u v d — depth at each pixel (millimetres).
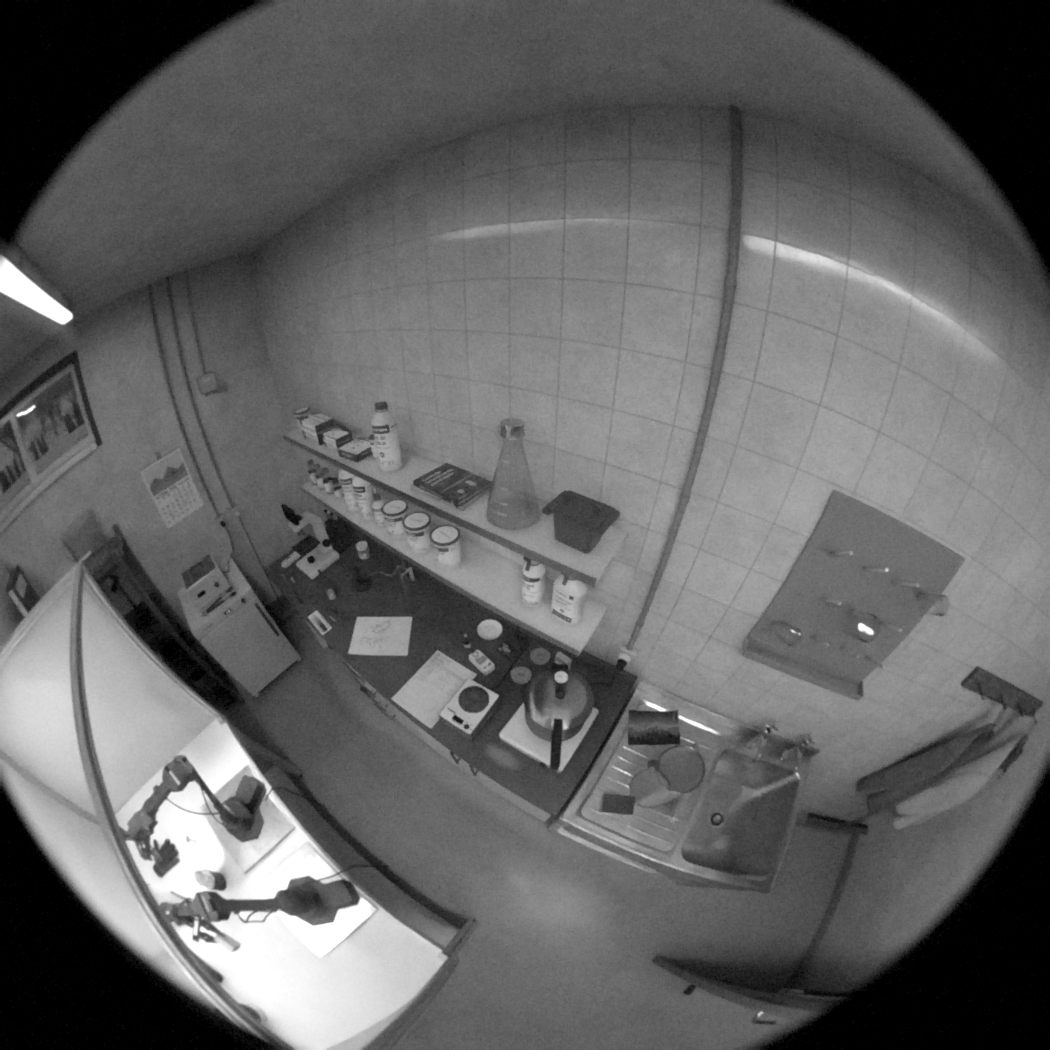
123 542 1194
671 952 719
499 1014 445
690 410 703
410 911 890
